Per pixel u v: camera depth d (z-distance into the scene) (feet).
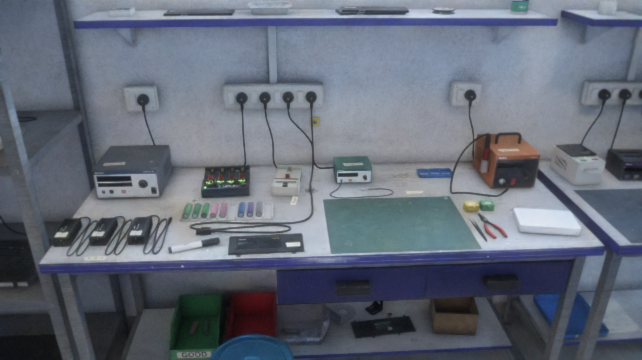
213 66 5.666
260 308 6.700
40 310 6.916
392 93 5.925
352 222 4.972
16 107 5.717
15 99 5.678
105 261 4.368
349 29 5.587
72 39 5.446
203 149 6.074
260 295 6.611
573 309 6.836
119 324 6.770
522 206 5.284
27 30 5.375
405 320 6.630
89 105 5.763
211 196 5.399
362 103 5.954
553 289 4.962
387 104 5.977
